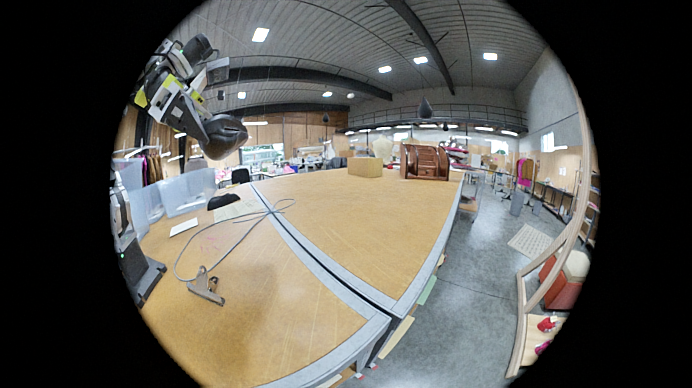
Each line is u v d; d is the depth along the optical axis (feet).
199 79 0.219
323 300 0.433
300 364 0.172
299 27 6.917
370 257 0.690
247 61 9.448
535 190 9.881
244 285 0.421
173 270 0.251
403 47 12.366
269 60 11.479
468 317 1.796
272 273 0.535
